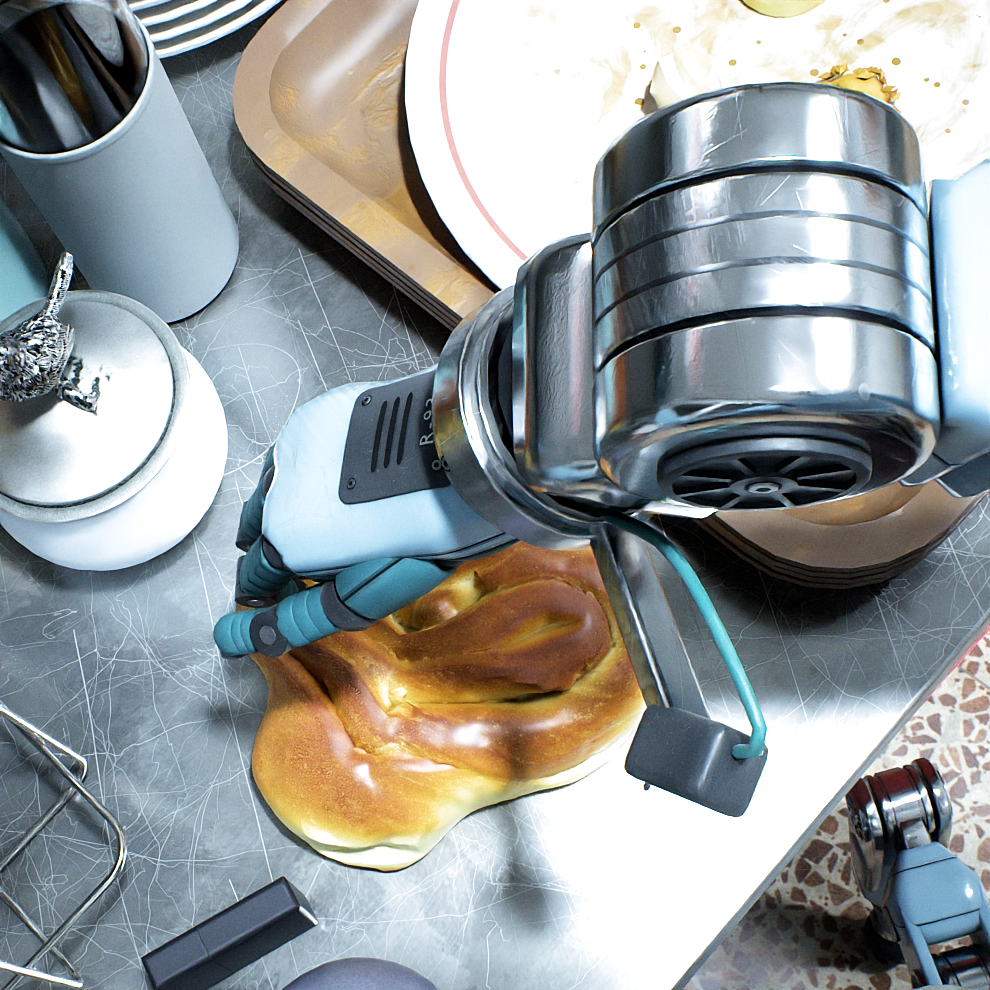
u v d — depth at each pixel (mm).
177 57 683
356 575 427
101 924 569
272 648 461
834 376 282
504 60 604
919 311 295
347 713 528
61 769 531
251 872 564
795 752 539
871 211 292
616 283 309
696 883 532
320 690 538
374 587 426
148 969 520
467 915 544
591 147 594
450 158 588
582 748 526
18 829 587
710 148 296
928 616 544
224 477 615
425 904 548
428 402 401
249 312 636
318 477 427
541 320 351
